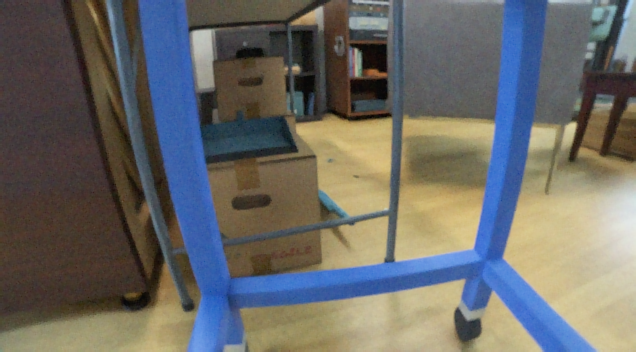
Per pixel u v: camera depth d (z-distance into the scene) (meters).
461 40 0.939
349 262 0.788
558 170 1.314
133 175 0.766
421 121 2.361
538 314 0.328
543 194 1.084
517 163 0.382
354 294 0.432
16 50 0.383
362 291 0.432
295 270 0.764
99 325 0.564
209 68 2.320
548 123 0.969
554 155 1.028
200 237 0.364
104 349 0.509
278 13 1.206
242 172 0.643
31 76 0.399
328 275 0.438
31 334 0.538
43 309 0.600
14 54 0.384
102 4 0.620
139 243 0.618
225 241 0.601
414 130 2.087
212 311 0.370
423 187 1.204
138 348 0.518
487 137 1.893
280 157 0.671
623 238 0.771
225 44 2.033
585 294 0.590
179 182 0.334
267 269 0.749
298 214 0.717
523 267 0.705
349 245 0.860
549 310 0.331
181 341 0.544
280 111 1.143
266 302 0.418
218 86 1.050
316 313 0.625
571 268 0.675
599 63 2.302
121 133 0.736
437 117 1.094
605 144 1.452
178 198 0.341
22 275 0.498
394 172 0.662
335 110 2.611
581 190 1.095
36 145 0.434
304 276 0.437
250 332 0.575
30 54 0.390
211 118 2.470
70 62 0.411
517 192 0.401
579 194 1.063
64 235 0.500
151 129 0.867
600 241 0.767
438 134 1.975
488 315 0.576
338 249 0.844
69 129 0.444
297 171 0.678
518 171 0.387
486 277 0.440
